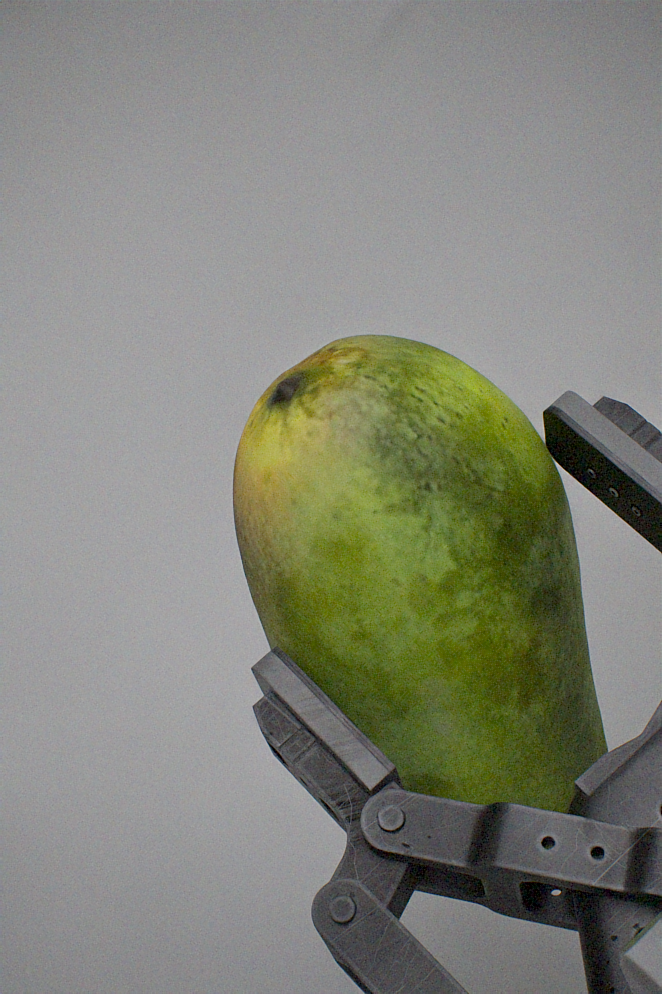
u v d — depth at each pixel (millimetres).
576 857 318
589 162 725
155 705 666
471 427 353
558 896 345
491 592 356
